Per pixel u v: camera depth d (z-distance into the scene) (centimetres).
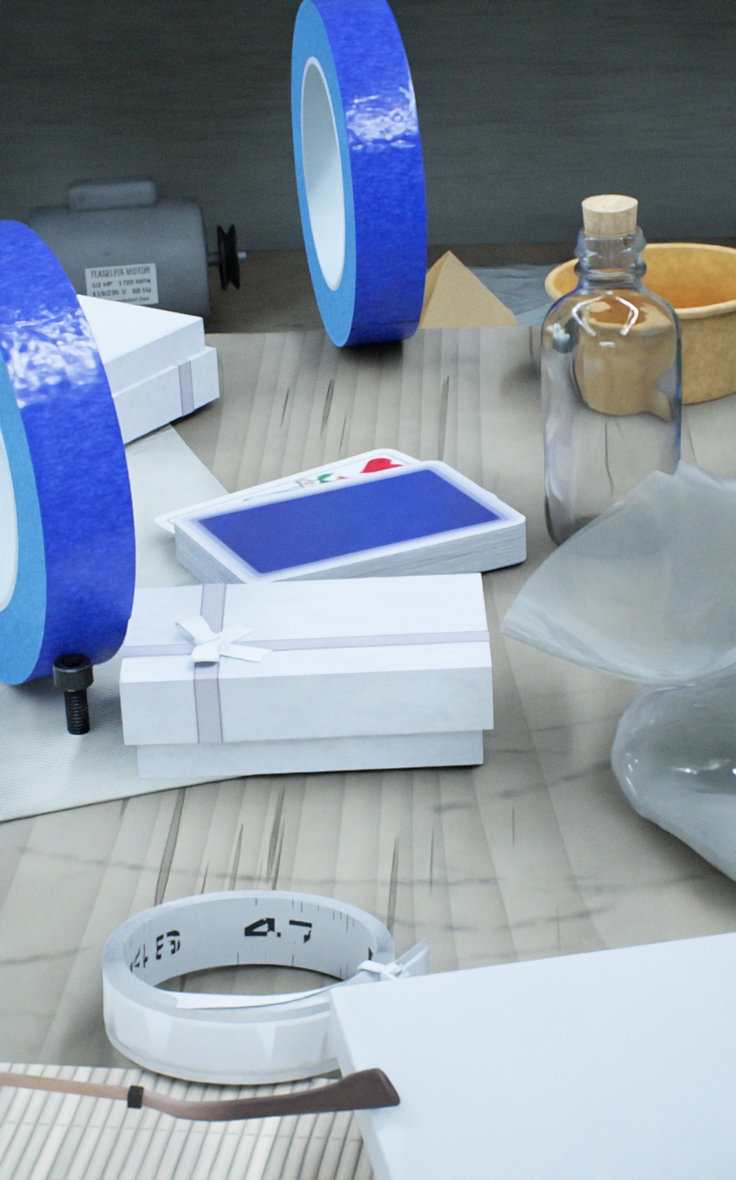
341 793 68.4
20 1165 54.1
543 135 337.1
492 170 339.2
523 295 312.0
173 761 69.1
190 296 303.8
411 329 96.2
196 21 333.5
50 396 68.1
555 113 335.9
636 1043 51.6
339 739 68.9
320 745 68.9
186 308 304.9
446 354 97.6
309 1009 55.7
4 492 77.5
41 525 68.2
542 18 331.3
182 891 64.4
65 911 63.8
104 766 70.0
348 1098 50.1
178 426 92.3
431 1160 48.6
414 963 58.4
